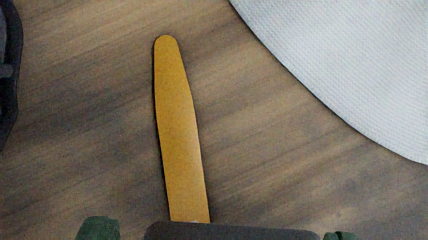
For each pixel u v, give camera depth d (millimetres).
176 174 285
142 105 289
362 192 290
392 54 285
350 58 285
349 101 285
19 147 289
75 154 289
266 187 290
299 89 289
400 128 285
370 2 285
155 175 289
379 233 290
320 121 289
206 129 289
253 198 290
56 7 288
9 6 285
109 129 289
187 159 285
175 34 288
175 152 285
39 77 288
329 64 285
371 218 290
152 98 289
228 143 289
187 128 285
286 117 289
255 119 289
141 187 289
